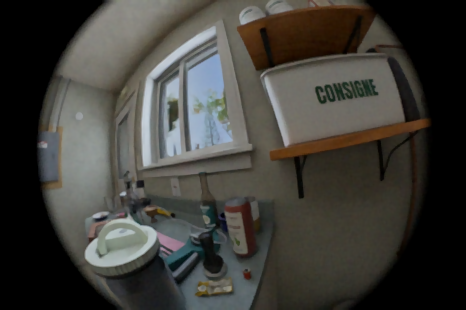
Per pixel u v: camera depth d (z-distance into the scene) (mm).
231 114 464
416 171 142
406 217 152
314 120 195
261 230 340
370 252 211
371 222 239
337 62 160
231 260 222
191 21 663
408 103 101
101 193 1001
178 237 334
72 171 681
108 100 1216
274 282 305
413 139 154
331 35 221
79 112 781
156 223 435
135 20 510
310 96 194
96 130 1052
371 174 262
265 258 212
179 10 593
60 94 490
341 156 316
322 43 266
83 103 838
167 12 573
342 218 297
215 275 170
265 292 186
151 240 112
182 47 653
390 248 161
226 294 125
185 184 579
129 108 972
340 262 266
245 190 452
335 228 303
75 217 570
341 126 174
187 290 130
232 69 464
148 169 718
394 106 113
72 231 464
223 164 476
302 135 206
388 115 124
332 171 328
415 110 89
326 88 178
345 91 163
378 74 121
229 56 472
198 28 612
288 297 327
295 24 212
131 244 113
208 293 125
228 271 186
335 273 263
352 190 292
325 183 336
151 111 858
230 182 478
